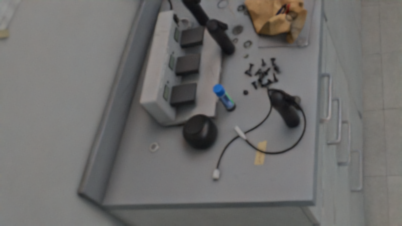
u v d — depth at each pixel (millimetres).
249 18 1464
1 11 1033
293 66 1308
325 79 1455
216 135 1234
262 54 1366
